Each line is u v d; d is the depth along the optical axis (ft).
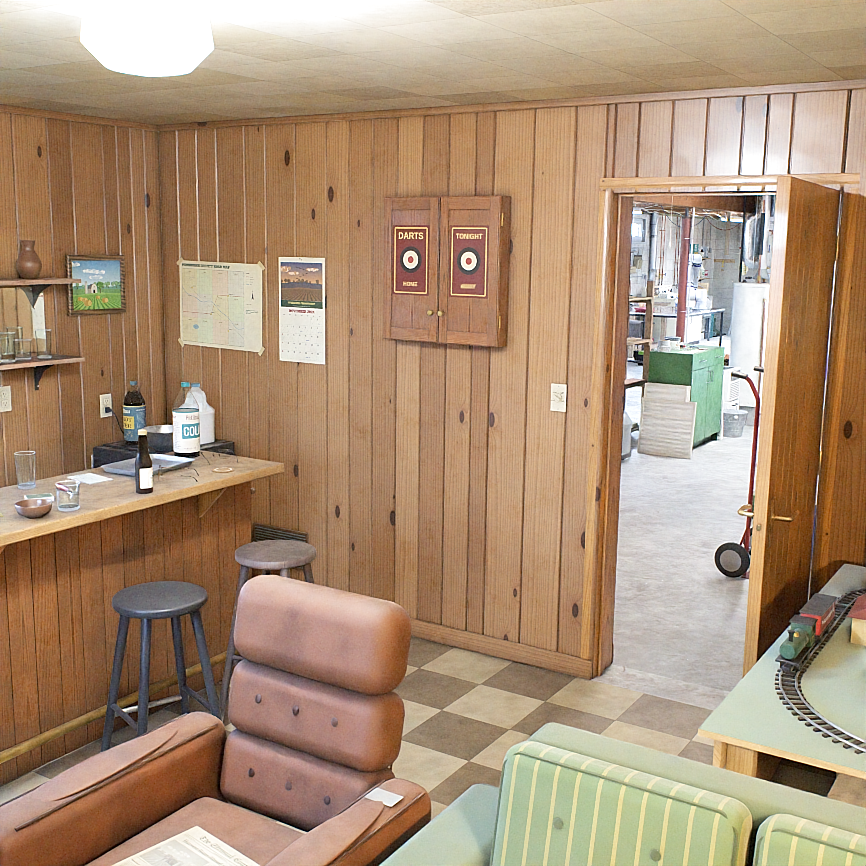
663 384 31.001
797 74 11.699
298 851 7.110
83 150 16.648
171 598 11.572
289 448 17.309
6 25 9.614
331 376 16.630
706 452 31.541
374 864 7.423
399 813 7.717
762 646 10.920
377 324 16.022
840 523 12.797
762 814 6.514
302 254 16.596
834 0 8.181
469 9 8.680
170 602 11.438
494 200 14.300
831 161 12.273
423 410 15.795
